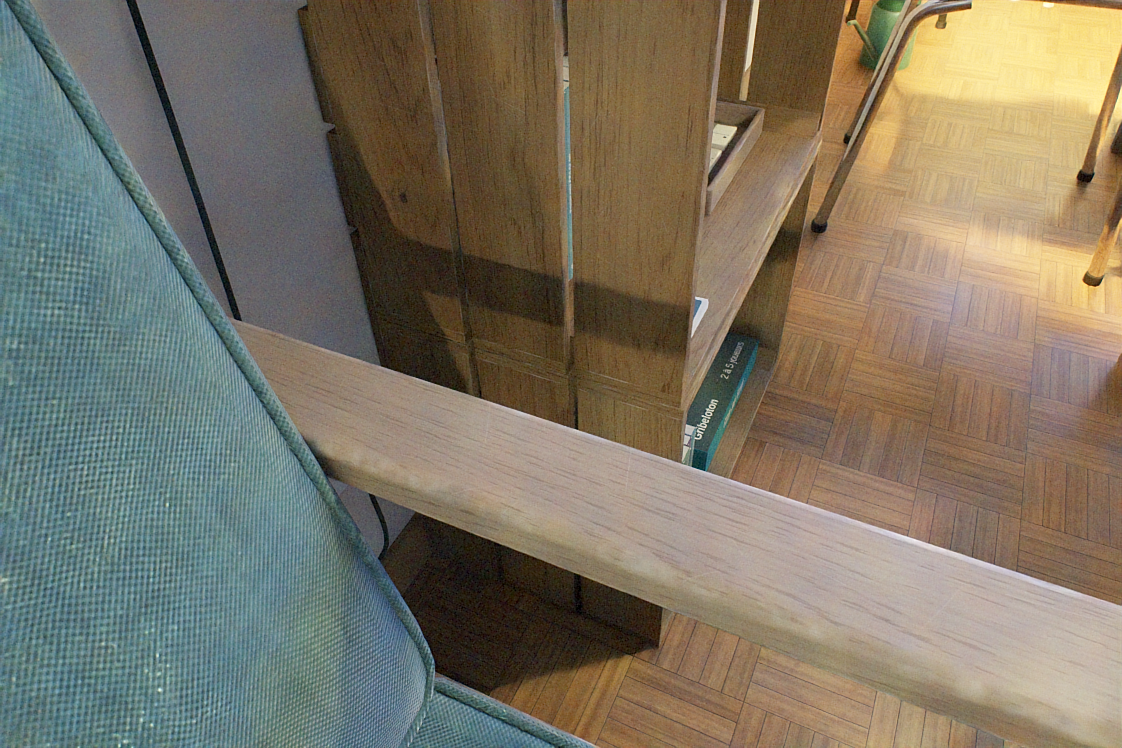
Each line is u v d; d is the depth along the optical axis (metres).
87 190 0.241
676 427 0.652
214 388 0.283
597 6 0.463
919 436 1.095
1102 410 1.121
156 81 0.463
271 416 0.316
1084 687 0.260
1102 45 2.057
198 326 0.282
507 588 0.938
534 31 0.490
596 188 0.541
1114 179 1.573
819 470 1.055
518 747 0.412
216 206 0.544
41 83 0.234
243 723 0.288
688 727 0.814
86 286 0.240
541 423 0.352
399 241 0.656
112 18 0.442
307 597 0.319
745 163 0.900
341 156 0.626
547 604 0.921
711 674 0.855
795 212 1.029
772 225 0.813
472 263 0.636
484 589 0.938
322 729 0.324
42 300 0.228
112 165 0.258
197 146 0.516
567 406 0.694
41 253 0.228
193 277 0.283
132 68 0.461
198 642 0.274
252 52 0.536
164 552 0.267
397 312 0.714
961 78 1.933
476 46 0.514
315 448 0.350
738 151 0.862
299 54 0.575
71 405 0.238
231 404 0.291
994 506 1.006
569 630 0.896
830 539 0.304
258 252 0.591
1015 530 0.979
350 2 0.534
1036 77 1.926
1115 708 0.254
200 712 0.272
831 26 0.875
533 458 0.337
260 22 0.535
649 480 0.327
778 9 0.887
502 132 0.546
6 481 0.222
